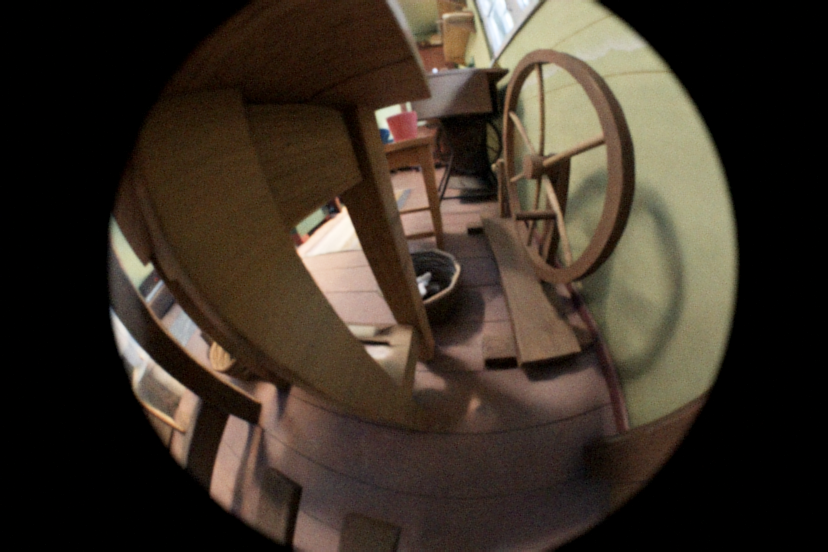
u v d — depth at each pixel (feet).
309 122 0.292
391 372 0.806
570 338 0.977
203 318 0.646
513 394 1.000
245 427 0.790
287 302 0.221
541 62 0.449
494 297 1.750
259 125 0.175
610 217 0.418
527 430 0.765
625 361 0.663
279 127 0.218
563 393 0.872
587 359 0.986
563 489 0.317
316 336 0.270
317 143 0.331
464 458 0.722
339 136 0.412
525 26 0.680
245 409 0.832
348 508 0.419
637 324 0.624
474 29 1.802
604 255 0.519
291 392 1.190
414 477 0.652
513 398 0.977
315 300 0.281
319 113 0.317
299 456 0.712
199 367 0.574
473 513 0.378
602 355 0.894
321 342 0.279
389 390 0.517
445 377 1.227
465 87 1.791
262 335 0.169
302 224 3.838
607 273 0.984
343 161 0.443
